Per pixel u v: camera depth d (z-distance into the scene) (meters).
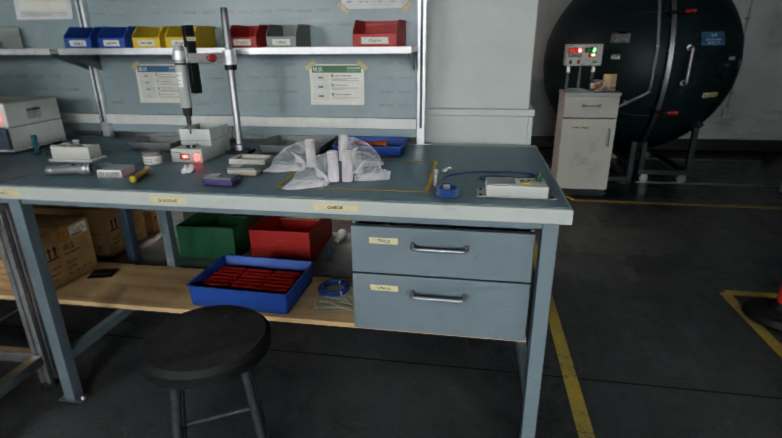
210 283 1.904
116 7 1.885
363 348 1.948
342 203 1.222
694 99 3.664
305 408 1.635
